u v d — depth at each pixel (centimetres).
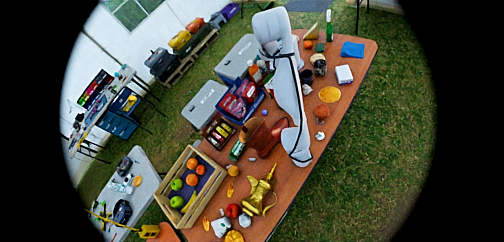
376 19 208.7
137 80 324.7
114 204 125.0
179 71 313.3
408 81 152.6
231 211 83.3
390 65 169.2
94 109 234.8
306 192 144.0
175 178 108.8
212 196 97.3
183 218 84.3
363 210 120.1
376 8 218.2
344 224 120.7
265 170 93.1
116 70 288.3
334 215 126.8
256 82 125.1
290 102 54.6
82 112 267.5
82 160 292.2
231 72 154.7
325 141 88.3
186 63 340.5
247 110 113.5
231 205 83.9
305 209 137.5
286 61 50.2
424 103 134.7
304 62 121.4
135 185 123.4
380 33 194.6
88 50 239.6
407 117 138.2
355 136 150.5
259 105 117.6
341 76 98.6
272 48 65.6
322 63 109.0
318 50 117.8
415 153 122.0
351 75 96.3
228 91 117.2
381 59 177.0
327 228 124.0
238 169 96.7
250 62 112.0
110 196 131.6
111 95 240.8
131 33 281.8
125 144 287.1
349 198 128.5
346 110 92.1
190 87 291.1
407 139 130.1
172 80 328.5
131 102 253.4
